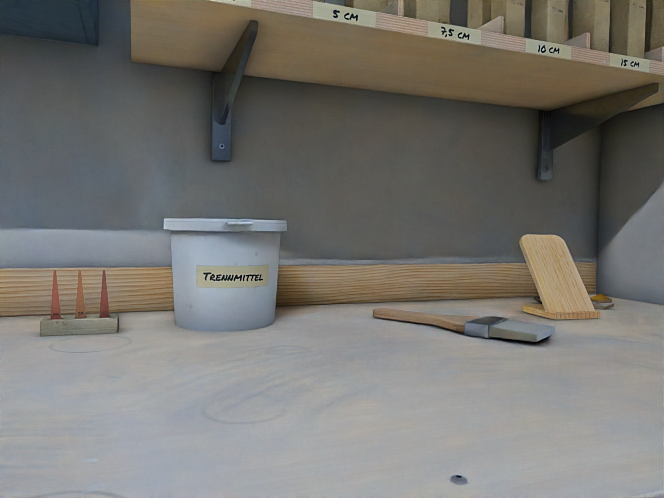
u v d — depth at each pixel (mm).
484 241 925
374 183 846
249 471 260
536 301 886
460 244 908
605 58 678
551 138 936
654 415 350
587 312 720
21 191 673
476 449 291
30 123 673
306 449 287
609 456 285
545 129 946
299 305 794
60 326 557
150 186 727
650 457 285
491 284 913
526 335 547
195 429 312
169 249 740
